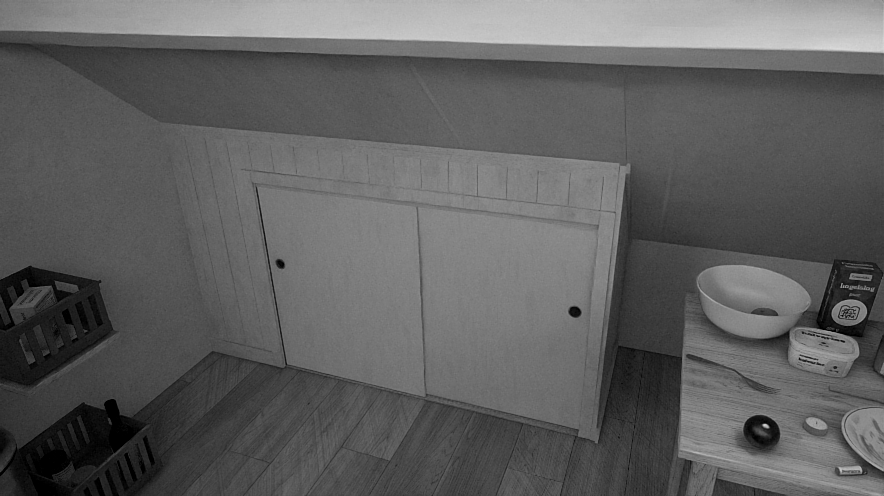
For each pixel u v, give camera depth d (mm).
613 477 1996
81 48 1707
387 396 2388
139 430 2022
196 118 2105
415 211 2022
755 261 2292
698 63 951
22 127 1773
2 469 1548
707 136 1422
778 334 1328
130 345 2259
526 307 2049
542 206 1826
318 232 2211
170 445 2174
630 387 2404
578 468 2034
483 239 1998
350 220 2136
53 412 1998
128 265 2200
